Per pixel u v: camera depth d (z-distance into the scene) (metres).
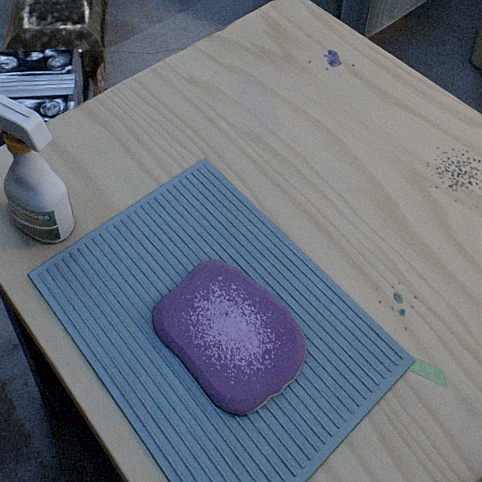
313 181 0.953
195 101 1.060
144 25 2.342
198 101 1.060
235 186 0.942
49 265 0.841
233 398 0.720
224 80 1.097
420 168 0.977
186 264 0.847
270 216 0.907
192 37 2.304
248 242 0.873
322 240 0.883
